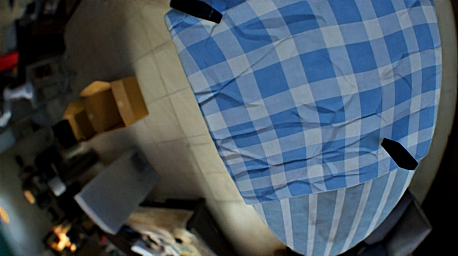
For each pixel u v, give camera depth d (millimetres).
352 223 257
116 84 1037
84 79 1468
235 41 175
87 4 1006
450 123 610
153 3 935
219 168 1473
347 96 167
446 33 354
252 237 1915
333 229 276
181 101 1262
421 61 107
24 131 2409
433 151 786
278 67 177
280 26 154
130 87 1199
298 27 149
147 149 1632
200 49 187
